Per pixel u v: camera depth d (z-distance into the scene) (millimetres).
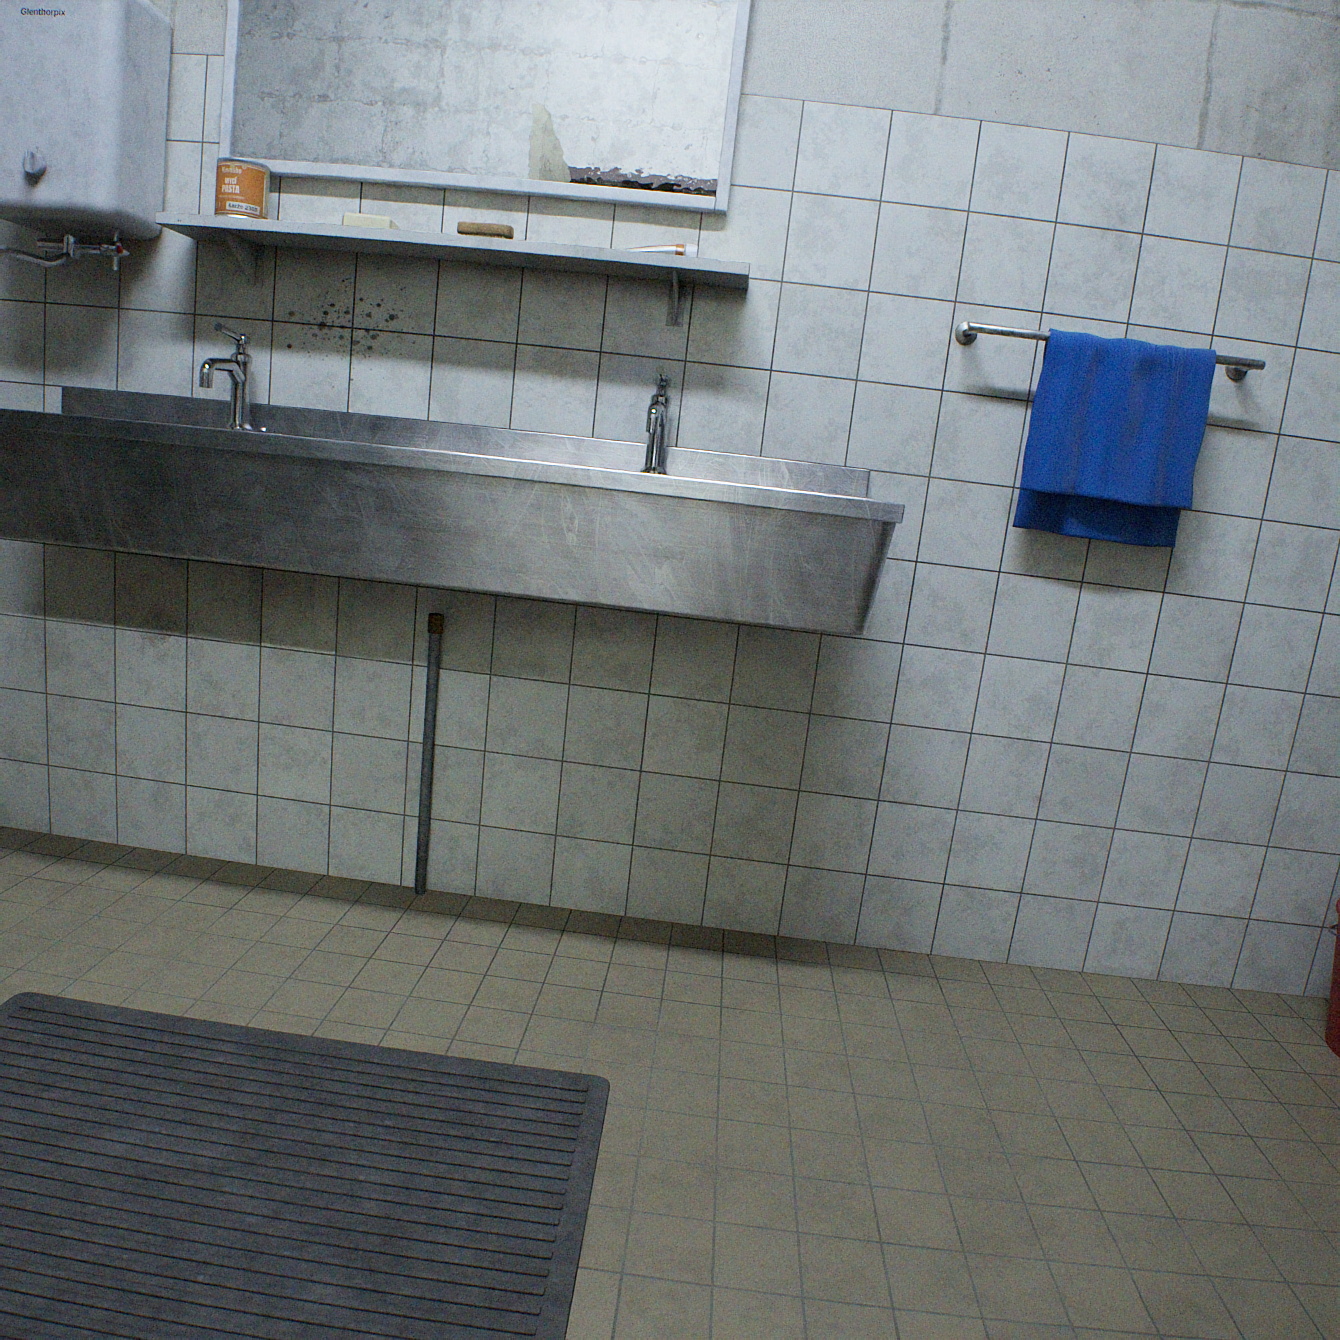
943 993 1776
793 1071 1489
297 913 1799
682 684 1848
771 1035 1582
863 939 1926
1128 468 1638
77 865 1872
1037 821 1858
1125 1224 1220
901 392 1721
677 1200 1191
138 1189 1086
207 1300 954
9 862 1845
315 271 1740
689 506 1372
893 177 1651
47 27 1507
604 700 1863
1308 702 1782
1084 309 1674
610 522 1386
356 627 1865
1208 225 1633
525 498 1385
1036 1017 1722
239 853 1973
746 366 1728
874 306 1695
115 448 1405
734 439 1754
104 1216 1040
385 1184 1151
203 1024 1420
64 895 1749
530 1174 1199
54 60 1517
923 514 1760
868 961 1870
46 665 1920
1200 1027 1739
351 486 1397
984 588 1779
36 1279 948
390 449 1373
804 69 1631
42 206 1568
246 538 1431
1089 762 1829
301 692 1897
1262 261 1638
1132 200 1633
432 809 1928
